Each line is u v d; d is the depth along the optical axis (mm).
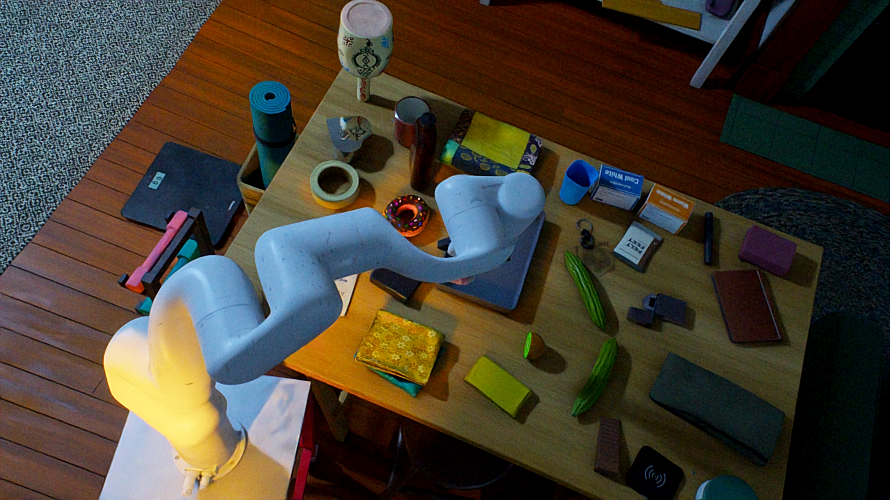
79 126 2503
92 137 2492
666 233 1766
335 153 1704
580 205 1767
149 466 1430
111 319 2242
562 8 3060
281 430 1489
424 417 1491
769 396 1619
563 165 1811
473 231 1036
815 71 2838
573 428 1525
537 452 1493
